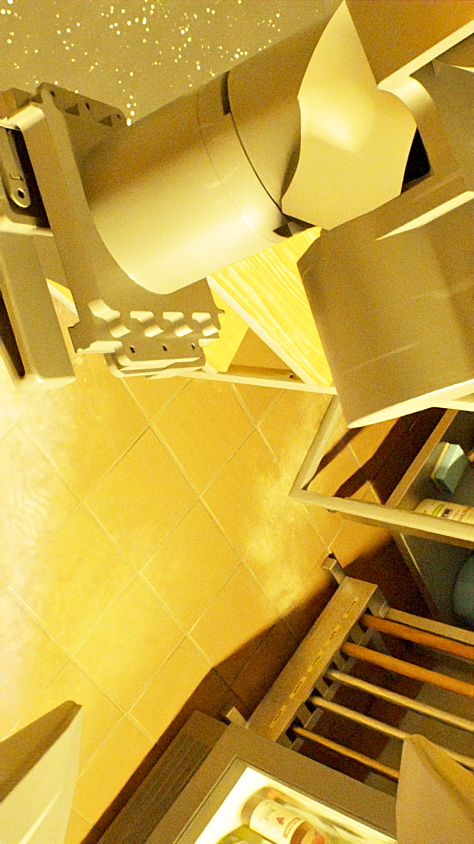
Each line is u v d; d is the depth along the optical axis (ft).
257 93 0.832
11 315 0.896
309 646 6.668
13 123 0.924
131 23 1.587
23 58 1.440
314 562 6.900
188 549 5.931
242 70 0.858
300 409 6.592
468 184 0.717
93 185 0.921
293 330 4.088
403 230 0.776
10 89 0.900
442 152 0.723
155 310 0.976
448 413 7.079
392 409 0.801
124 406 5.428
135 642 5.681
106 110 1.062
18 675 5.063
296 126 0.817
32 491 5.018
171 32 1.655
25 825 0.323
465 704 7.319
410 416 7.630
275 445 6.435
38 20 1.451
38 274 0.943
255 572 6.432
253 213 0.878
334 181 0.815
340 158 0.801
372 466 7.310
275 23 1.849
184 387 5.763
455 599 7.308
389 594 7.703
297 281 4.073
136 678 5.716
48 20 1.465
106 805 5.636
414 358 0.769
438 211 0.747
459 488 7.196
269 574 6.542
